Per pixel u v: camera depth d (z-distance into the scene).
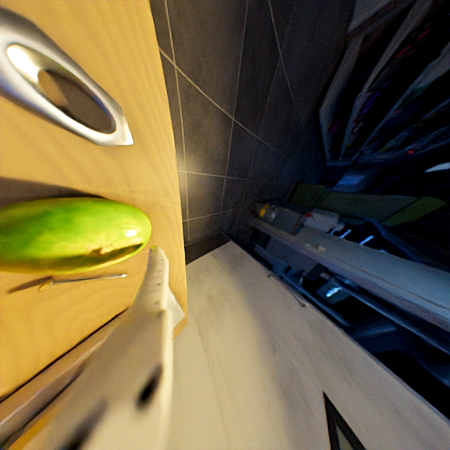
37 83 0.064
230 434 0.451
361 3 1.425
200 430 0.447
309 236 2.005
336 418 0.530
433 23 1.427
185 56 0.623
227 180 1.214
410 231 3.312
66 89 0.068
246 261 1.102
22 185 0.072
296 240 1.788
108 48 0.072
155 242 0.136
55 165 0.074
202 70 0.684
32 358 0.119
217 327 0.626
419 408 0.623
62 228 0.061
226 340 0.592
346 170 7.926
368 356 0.695
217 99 0.789
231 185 1.303
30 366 0.122
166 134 0.097
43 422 0.112
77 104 0.071
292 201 3.726
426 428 0.591
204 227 1.308
